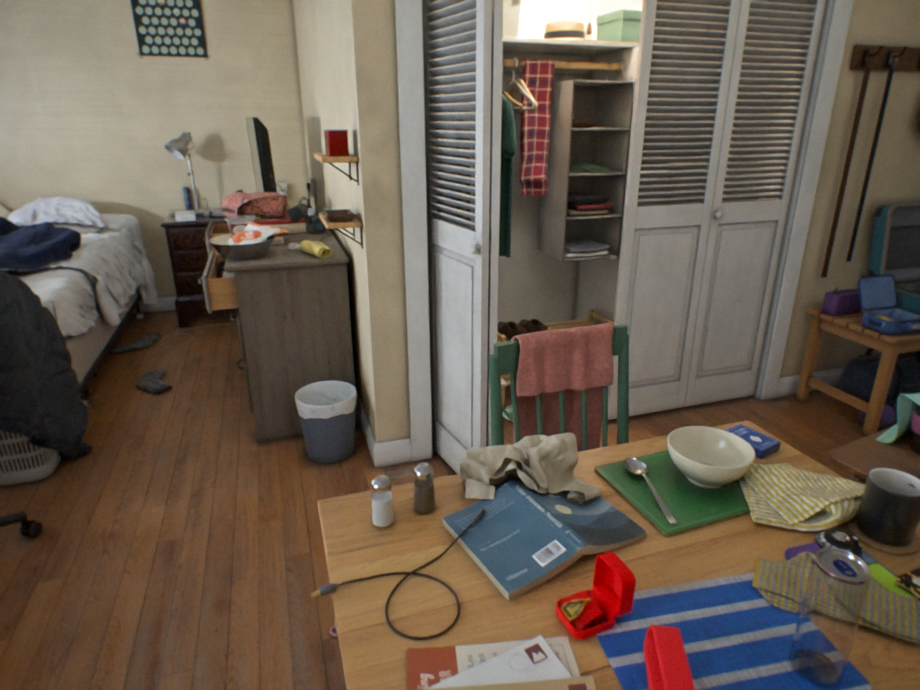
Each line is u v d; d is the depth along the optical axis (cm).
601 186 301.9
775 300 293.8
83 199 389.7
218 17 403.2
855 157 279.5
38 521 209.6
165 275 445.3
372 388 242.2
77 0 376.6
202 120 420.0
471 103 185.3
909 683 71.6
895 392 294.9
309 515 220.0
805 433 277.8
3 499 229.0
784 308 293.8
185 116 416.0
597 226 309.8
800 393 308.6
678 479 110.9
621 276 262.7
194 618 174.6
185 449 263.7
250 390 263.9
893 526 92.3
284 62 424.5
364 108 204.0
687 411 298.6
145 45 395.2
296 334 258.2
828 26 251.5
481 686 70.2
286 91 430.9
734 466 110.8
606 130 270.1
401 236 222.8
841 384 307.5
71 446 237.5
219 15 403.1
